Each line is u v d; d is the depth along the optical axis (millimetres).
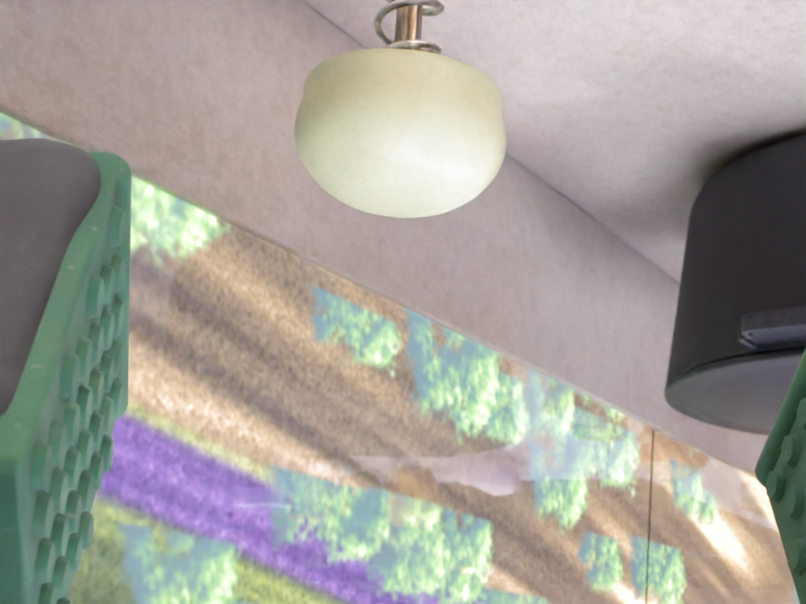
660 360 1046
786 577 1316
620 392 979
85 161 101
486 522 814
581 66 718
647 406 1021
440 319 767
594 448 948
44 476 83
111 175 102
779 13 650
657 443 1046
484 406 816
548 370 881
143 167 566
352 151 238
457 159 240
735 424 926
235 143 617
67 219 96
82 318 94
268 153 637
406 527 738
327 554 675
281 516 645
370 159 238
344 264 688
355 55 238
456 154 239
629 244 1001
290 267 656
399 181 241
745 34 673
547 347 881
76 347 93
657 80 729
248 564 623
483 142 242
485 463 815
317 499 669
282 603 643
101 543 545
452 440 782
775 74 714
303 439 661
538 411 876
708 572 1133
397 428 733
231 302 618
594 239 948
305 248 660
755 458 1234
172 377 583
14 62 508
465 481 794
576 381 917
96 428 103
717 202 808
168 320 582
